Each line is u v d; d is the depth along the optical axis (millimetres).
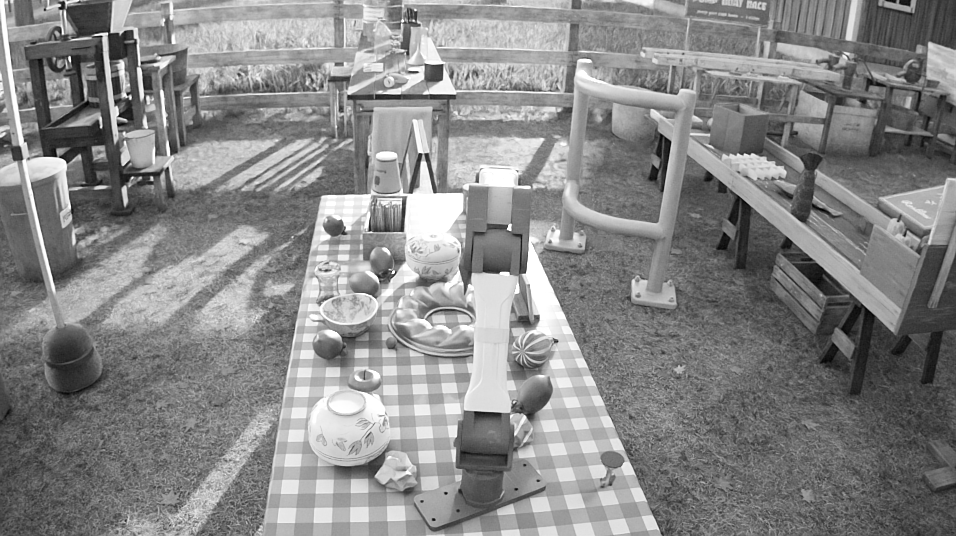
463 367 1290
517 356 1283
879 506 2050
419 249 1542
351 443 989
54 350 2367
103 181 4564
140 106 4302
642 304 3300
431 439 1103
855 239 3016
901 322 2248
